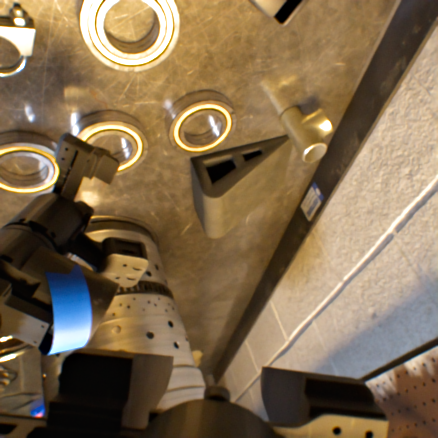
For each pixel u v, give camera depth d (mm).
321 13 499
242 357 1631
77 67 450
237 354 1694
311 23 507
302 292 987
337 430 140
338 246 794
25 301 283
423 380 593
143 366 169
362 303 755
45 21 398
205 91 537
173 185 690
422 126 541
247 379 1623
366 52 581
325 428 138
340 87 625
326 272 859
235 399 1902
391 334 689
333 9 500
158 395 197
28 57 413
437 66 500
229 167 674
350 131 670
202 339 1582
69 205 367
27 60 415
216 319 1424
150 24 437
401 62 538
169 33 432
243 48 504
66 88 467
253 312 1345
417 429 628
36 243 314
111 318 585
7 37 382
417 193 573
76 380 152
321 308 920
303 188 852
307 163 776
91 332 301
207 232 708
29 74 438
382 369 734
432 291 586
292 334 1099
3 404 1406
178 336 635
